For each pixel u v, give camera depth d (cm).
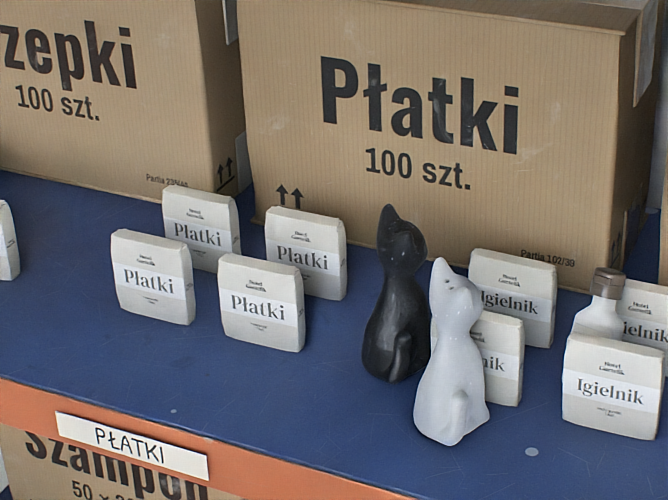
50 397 90.7
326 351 92.7
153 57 105.1
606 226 94.0
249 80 101.9
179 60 104.1
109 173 113.0
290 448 84.0
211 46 104.2
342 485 81.9
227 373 91.1
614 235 95.6
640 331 87.5
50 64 110.2
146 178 111.3
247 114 103.6
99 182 114.1
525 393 87.6
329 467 82.3
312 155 102.5
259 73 101.2
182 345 94.2
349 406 87.4
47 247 106.7
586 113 90.6
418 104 96.1
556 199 94.7
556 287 89.8
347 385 89.3
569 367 82.7
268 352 93.0
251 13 99.0
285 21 97.9
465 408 82.2
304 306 97.7
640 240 103.3
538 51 90.0
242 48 100.9
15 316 98.4
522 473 81.0
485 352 85.2
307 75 99.2
